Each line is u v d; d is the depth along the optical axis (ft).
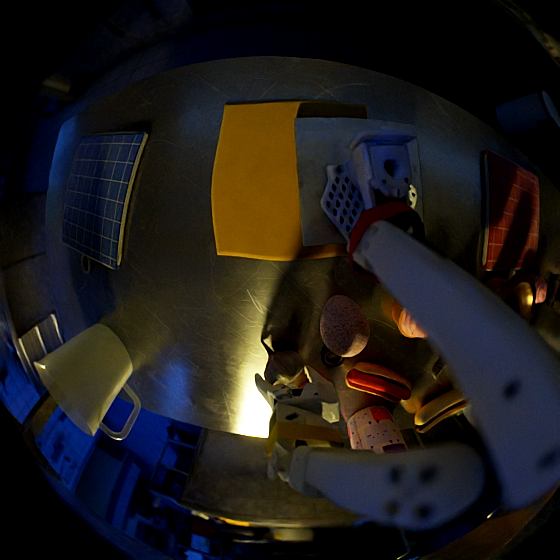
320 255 0.832
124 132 0.545
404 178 0.507
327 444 0.474
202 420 1.057
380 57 2.722
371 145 0.485
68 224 0.594
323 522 2.104
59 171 0.490
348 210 0.698
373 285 0.899
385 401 1.123
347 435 1.195
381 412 1.044
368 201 0.583
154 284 0.799
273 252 0.811
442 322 0.180
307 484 0.282
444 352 0.172
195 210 0.739
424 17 1.389
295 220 0.785
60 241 0.630
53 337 2.230
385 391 0.941
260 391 0.747
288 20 2.202
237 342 0.913
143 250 0.751
